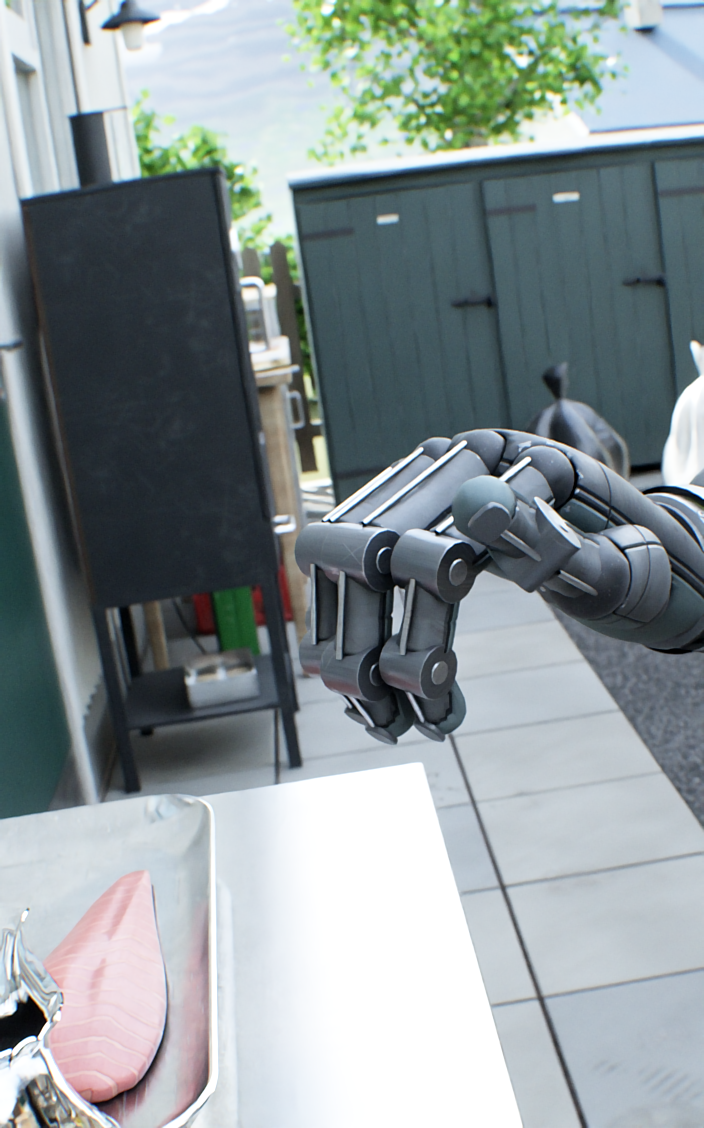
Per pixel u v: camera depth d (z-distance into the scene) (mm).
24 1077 366
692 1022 2123
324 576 473
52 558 3176
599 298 5690
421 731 465
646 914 2461
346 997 558
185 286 2989
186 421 3073
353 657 455
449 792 3080
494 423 5801
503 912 2538
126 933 593
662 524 511
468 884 2659
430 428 5783
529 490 458
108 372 3026
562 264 5637
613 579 461
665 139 5497
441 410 5766
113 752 3587
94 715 3403
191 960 581
